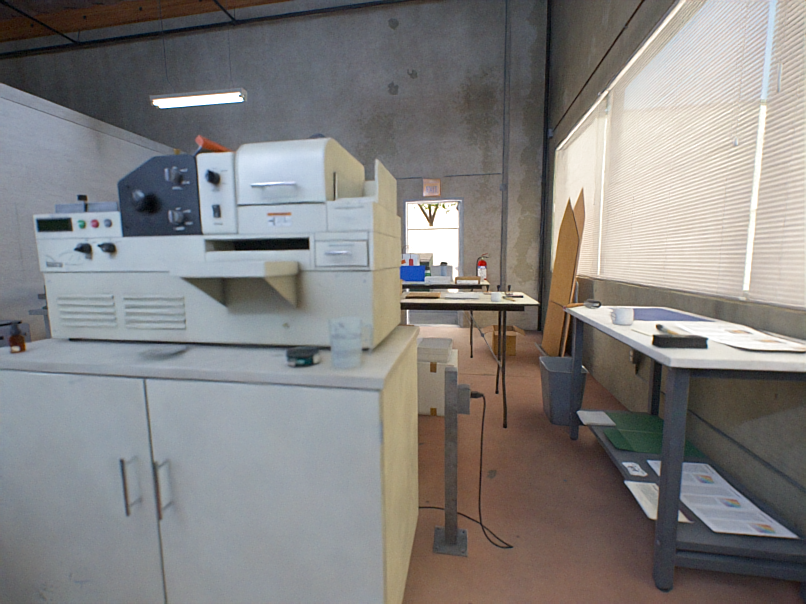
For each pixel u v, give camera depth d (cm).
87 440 96.5
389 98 570.9
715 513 130.5
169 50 625.4
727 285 170.5
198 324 109.0
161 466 90.2
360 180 129.3
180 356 99.6
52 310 117.8
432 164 571.1
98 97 659.4
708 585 123.7
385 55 564.6
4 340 330.0
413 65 559.1
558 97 477.8
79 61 657.7
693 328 145.5
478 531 149.3
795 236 135.5
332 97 586.2
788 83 139.5
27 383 97.9
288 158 97.9
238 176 100.8
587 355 357.1
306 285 101.5
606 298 310.1
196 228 104.9
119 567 99.7
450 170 567.4
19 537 105.0
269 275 85.5
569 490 174.9
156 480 89.0
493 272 573.8
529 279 556.0
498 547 140.9
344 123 587.6
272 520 89.3
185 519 93.9
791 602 117.3
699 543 117.8
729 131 169.9
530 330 561.9
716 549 117.0
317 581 89.1
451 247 983.9
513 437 227.2
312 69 586.6
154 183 105.6
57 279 116.1
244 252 103.1
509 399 288.4
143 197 102.7
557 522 153.9
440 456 206.3
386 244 111.9
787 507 135.1
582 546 141.0
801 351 112.2
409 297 263.9
